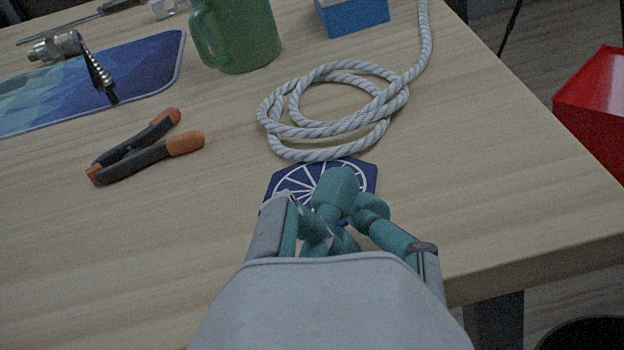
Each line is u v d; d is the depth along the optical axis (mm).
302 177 381
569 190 314
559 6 2366
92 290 350
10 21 2607
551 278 299
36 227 424
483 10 2441
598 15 2221
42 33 841
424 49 475
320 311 120
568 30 2187
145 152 445
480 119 389
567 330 869
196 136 444
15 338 333
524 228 300
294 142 426
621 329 860
